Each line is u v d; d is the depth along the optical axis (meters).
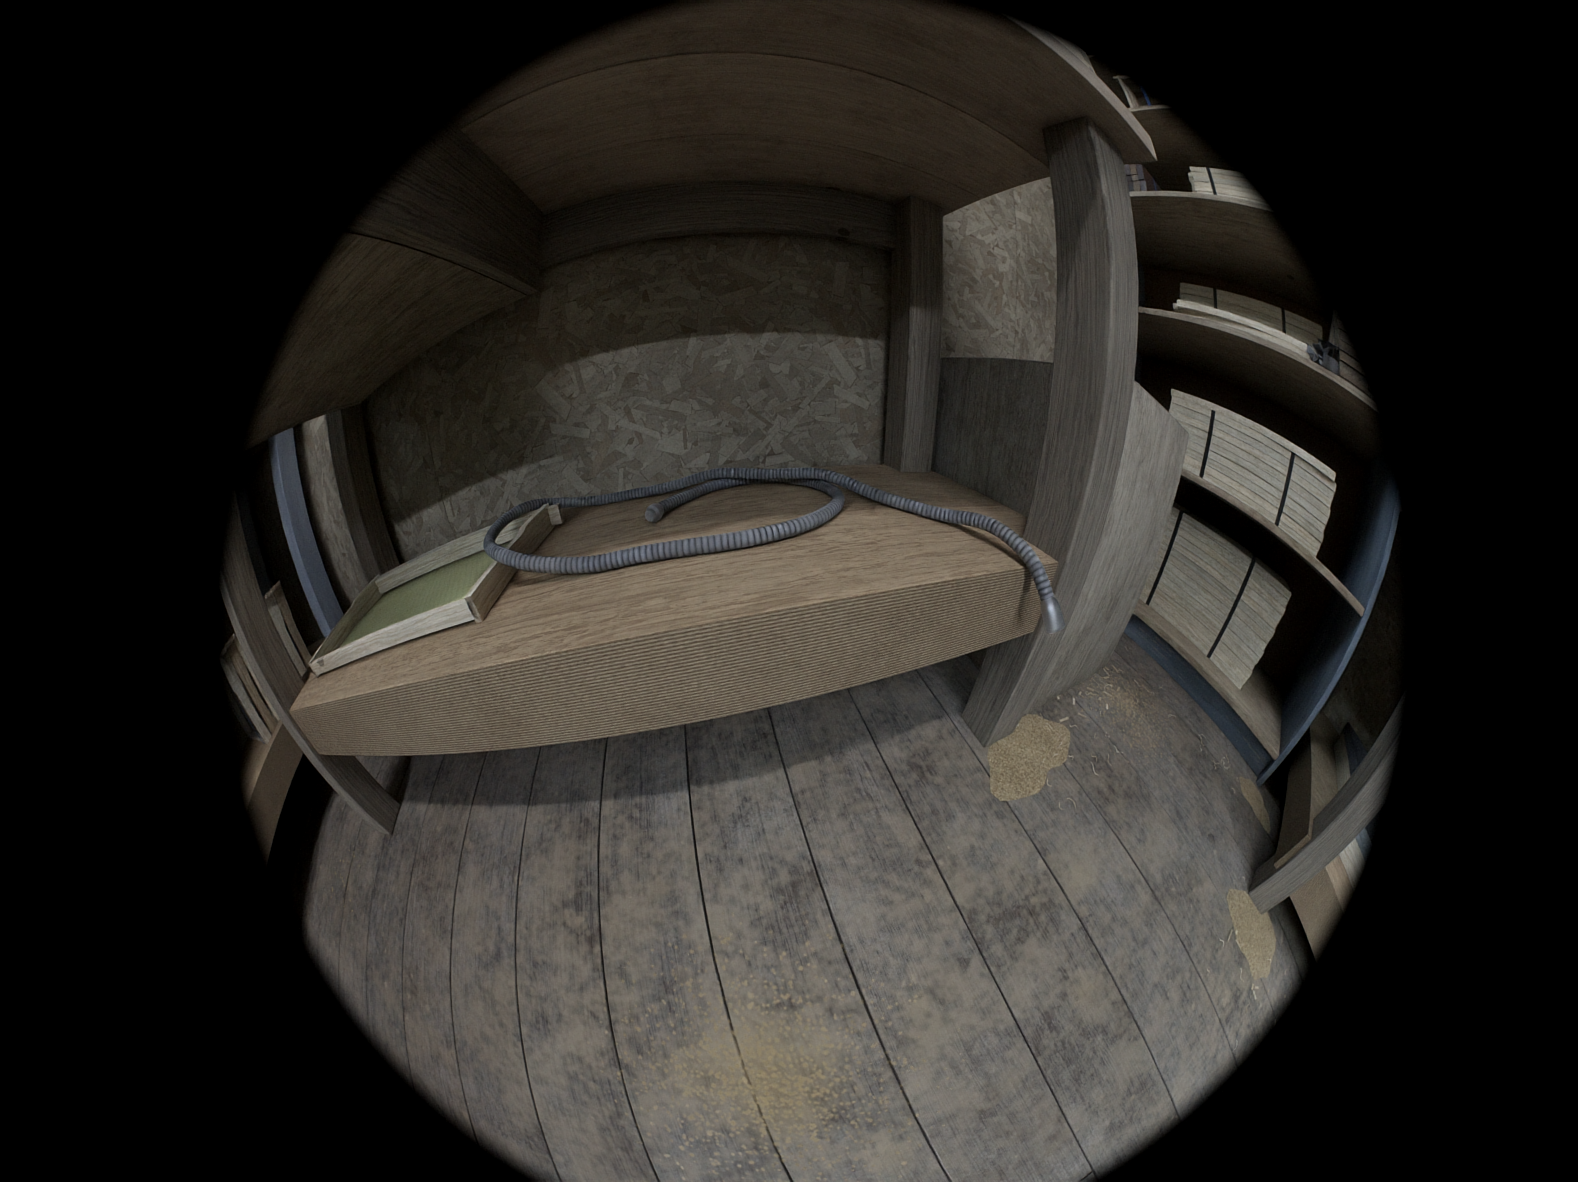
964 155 0.153
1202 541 0.447
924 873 0.330
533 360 0.341
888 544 0.313
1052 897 0.272
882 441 0.636
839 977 0.238
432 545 0.397
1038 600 0.324
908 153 0.177
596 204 0.201
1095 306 0.159
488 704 0.183
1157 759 0.388
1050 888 0.282
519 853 0.288
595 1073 0.096
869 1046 0.171
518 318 0.284
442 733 0.175
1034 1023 0.150
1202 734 0.390
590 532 0.359
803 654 0.255
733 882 0.324
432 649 0.176
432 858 0.213
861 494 0.415
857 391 0.565
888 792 0.423
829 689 0.285
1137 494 0.315
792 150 0.189
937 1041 0.165
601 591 0.246
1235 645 0.377
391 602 0.239
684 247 0.330
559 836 0.328
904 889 0.316
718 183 0.246
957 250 0.421
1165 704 0.484
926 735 0.497
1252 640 0.326
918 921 0.283
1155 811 0.314
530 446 0.418
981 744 0.474
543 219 0.174
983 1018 0.175
